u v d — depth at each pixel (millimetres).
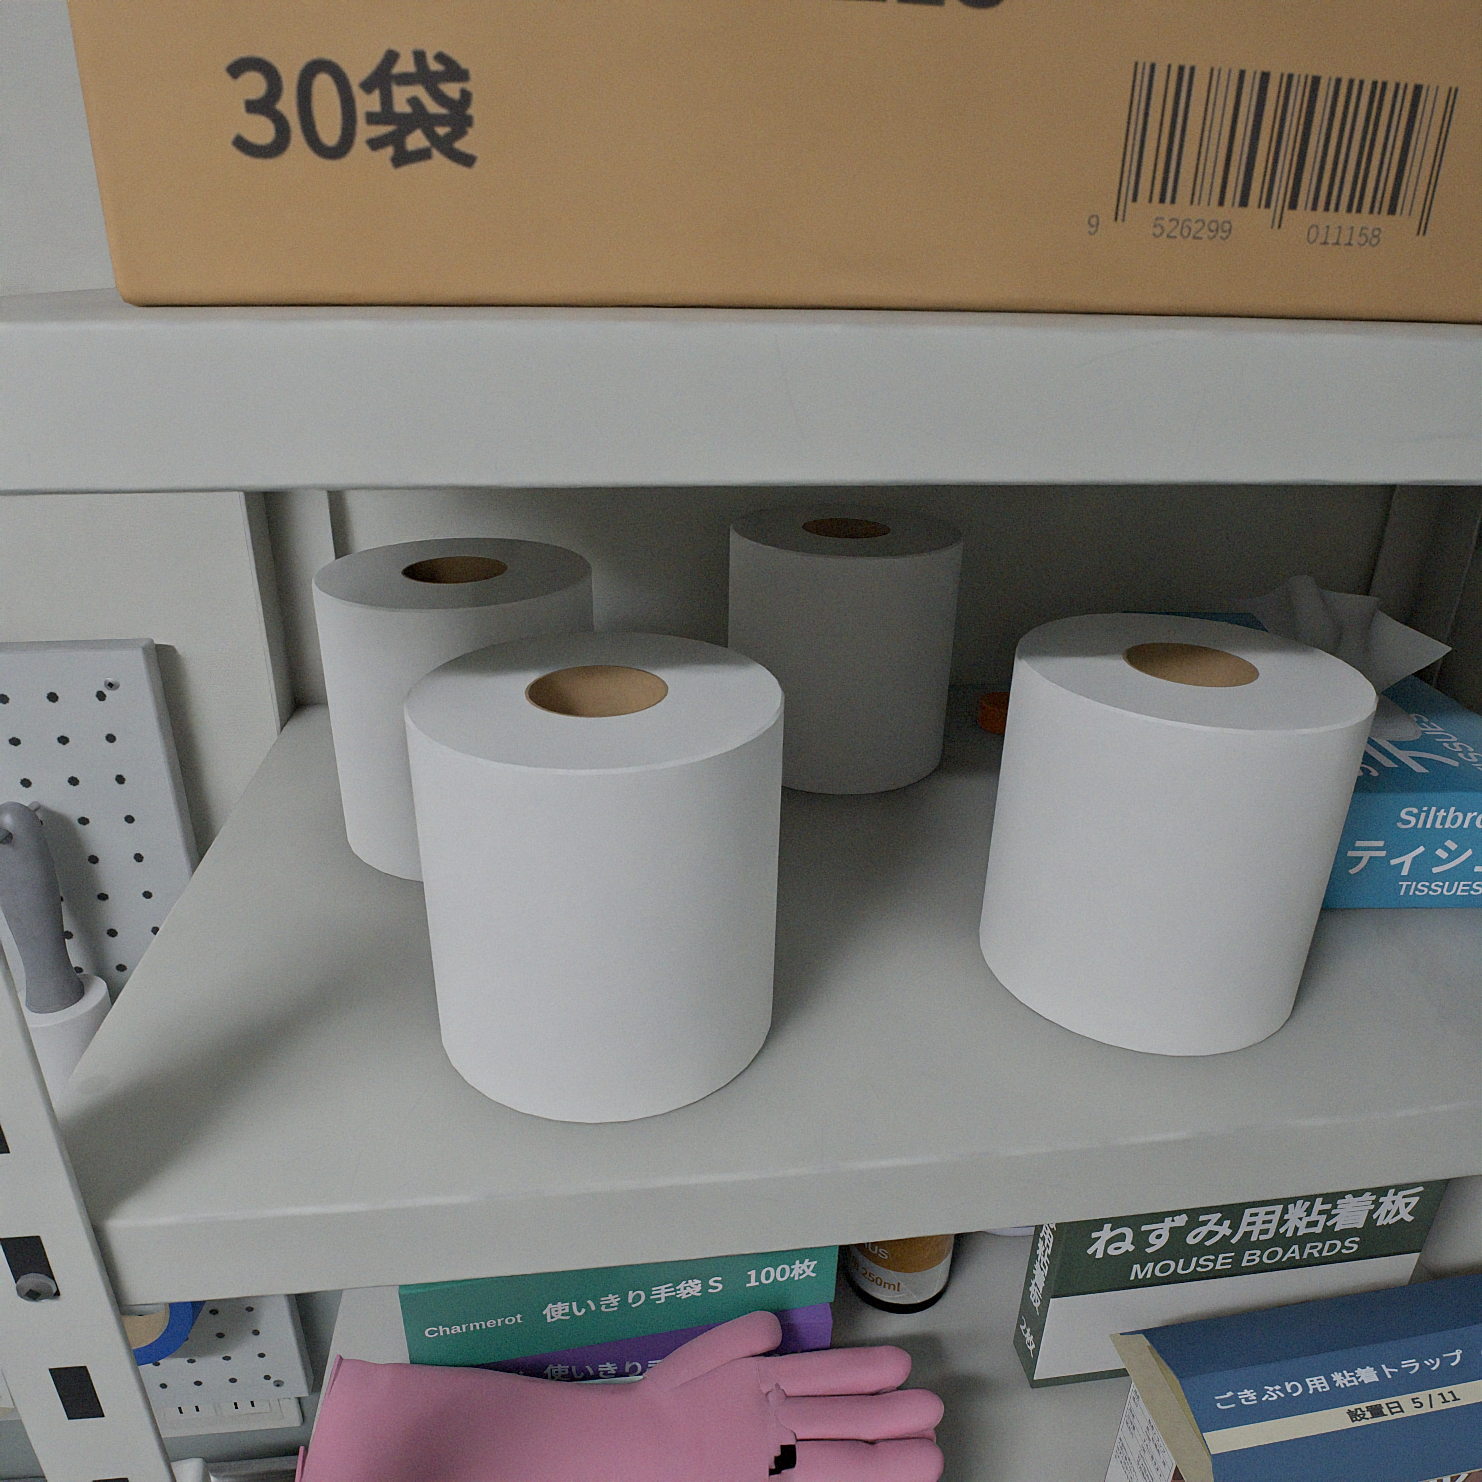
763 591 487
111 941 631
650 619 624
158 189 227
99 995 608
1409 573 658
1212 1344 484
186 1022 351
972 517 624
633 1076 308
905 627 482
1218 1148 318
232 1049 340
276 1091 323
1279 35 254
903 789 517
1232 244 273
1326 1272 588
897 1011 364
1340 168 270
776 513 540
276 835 465
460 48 226
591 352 207
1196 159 263
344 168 231
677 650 351
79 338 194
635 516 599
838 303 262
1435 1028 359
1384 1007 369
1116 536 640
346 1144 305
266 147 227
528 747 280
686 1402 509
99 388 198
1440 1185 571
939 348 215
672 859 284
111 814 600
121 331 195
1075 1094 329
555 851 277
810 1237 311
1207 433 229
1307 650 363
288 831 469
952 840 472
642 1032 303
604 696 340
